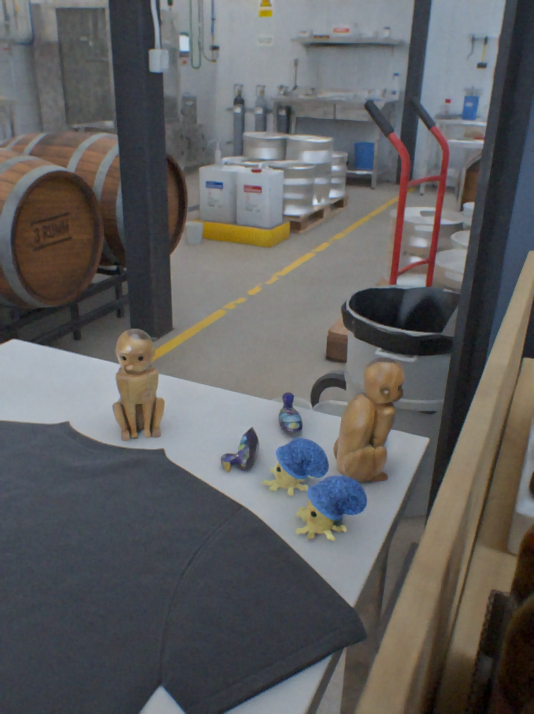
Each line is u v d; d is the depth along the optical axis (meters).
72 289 2.936
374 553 0.672
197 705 0.503
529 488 0.535
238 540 0.679
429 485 1.946
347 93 7.491
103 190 3.115
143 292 3.122
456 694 0.409
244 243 4.916
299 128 7.943
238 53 7.921
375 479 0.783
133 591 0.611
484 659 0.427
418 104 2.253
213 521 0.706
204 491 0.754
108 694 0.511
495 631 0.419
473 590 0.491
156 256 3.053
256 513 0.727
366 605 0.948
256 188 4.768
